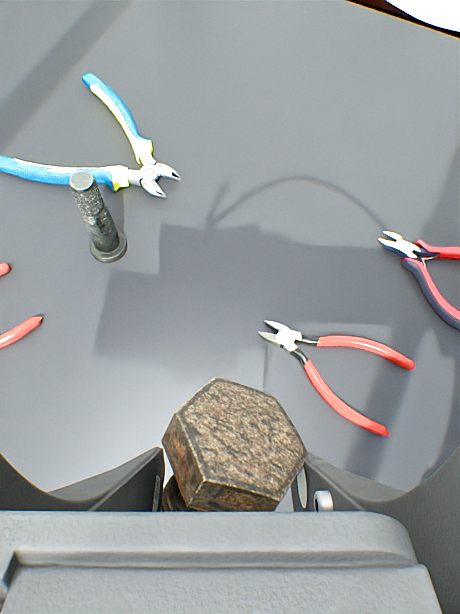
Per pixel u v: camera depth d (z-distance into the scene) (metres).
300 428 0.364
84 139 0.466
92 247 0.410
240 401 0.133
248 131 0.476
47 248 0.418
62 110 0.480
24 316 0.393
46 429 0.358
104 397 0.369
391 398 0.375
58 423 0.360
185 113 0.483
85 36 0.523
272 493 0.115
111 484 0.097
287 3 0.555
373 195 0.450
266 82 0.503
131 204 0.438
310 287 0.410
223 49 0.521
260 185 0.451
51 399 0.367
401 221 0.440
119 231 0.417
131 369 0.378
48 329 0.389
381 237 0.432
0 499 0.051
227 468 0.115
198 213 0.436
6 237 0.421
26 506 0.057
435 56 0.527
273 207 0.441
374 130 0.482
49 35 0.523
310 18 0.545
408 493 0.063
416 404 0.373
